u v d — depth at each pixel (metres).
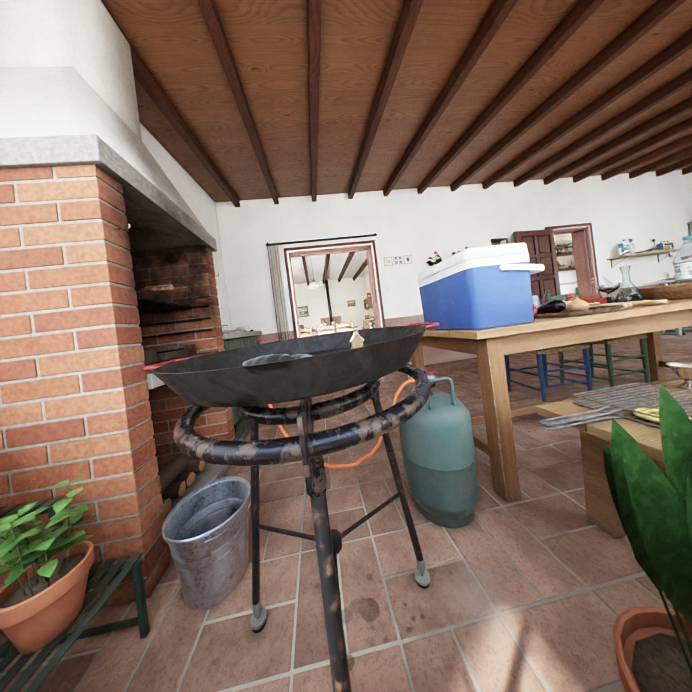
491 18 1.388
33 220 0.717
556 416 0.738
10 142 0.700
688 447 0.346
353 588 0.691
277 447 0.247
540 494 0.938
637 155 3.404
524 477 1.039
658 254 4.015
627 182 3.990
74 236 0.730
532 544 0.750
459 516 0.824
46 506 0.612
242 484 0.898
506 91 1.935
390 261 3.530
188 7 1.221
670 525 0.299
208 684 0.535
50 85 0.868
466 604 0.620
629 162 3.582
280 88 1.725
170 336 1.436
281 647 0.582
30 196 0.718
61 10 0.941
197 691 0.527
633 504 0.295
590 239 3.889
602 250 3.923
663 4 1.429
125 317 0.782
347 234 3.475
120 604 0.731
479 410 1.775
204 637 0.622
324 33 1.411
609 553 0.696
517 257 0.922
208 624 0.649
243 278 3.312
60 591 0.487
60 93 0.846
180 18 1.261
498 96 2.014
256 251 3.336
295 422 0.345
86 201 0.733
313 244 3.421
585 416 0.673
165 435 1.427
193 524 0.835
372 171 2.983
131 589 0.733
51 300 0.721
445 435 0.808
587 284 4.005
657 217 4.044
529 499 0.923
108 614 0.707
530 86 1.974
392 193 3.555
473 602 0.622
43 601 0.467
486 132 2.495
